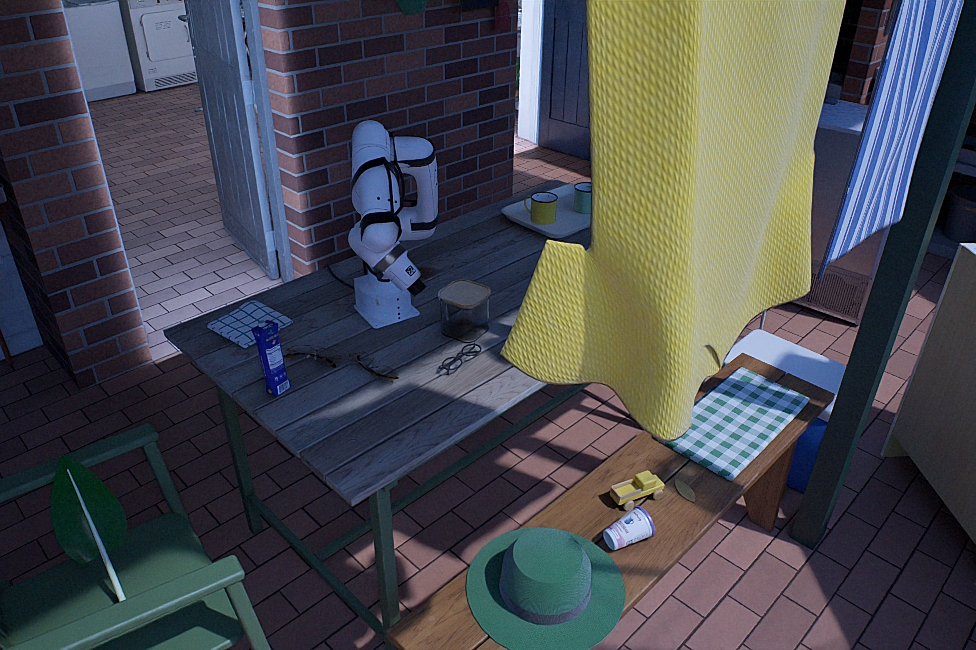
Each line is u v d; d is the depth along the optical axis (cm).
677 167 71.4
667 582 206.4
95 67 622.1
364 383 162.7
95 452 154.9
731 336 106.3
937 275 368.0
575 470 245.4
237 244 390.3
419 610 146.0
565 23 476.8
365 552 214.9
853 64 370.7
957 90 146.7
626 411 272.5
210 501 231.3
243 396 158.1
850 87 376.0
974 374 204.6
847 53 419.5
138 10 624.3
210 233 402.0
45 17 224.0
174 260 374.0
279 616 195.5
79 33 602.9
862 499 234.0
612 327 84.6
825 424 219.2
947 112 149.5
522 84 529.6
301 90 299.1
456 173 381.4
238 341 174.6
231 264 370.6
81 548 144.7
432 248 220.6
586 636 140.7
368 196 141.1
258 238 353.8
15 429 259.2
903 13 110.3
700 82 67.9
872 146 122.2
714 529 223.3
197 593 125.5
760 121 86.7
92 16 605.0
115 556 159.8
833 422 195.7
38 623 144.5
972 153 362.1
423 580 206.5
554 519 167.2
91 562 158.2
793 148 99.9
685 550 160.7
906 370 296.0
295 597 200.9
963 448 209.3
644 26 66.9
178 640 142.3
